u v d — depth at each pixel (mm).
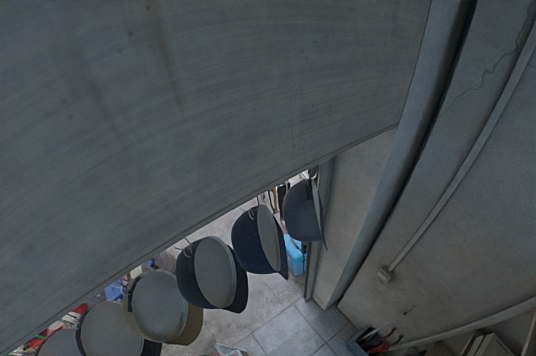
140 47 132
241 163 314
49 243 165
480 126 472
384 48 323
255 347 2103
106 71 125
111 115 154
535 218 432
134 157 199
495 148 464
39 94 93
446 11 333
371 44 300
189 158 251
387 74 381
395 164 752
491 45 326
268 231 586
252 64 218
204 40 166
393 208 1166
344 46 274
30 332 182
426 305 1068
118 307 418
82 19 85
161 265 2454
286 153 363
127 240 253
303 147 380
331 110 359
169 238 308
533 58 265
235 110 249
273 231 652
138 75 149
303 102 309
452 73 554
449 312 929
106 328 360
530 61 274
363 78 350
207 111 226
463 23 408
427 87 527
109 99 143
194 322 536
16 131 92
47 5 62
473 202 606
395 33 309
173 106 194
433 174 696
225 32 172
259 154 326
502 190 499
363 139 494
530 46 251
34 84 86
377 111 451
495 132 442
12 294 143
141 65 144
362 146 728
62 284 201
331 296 1905
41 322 193
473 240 665
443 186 683
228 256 584
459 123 522
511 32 270
